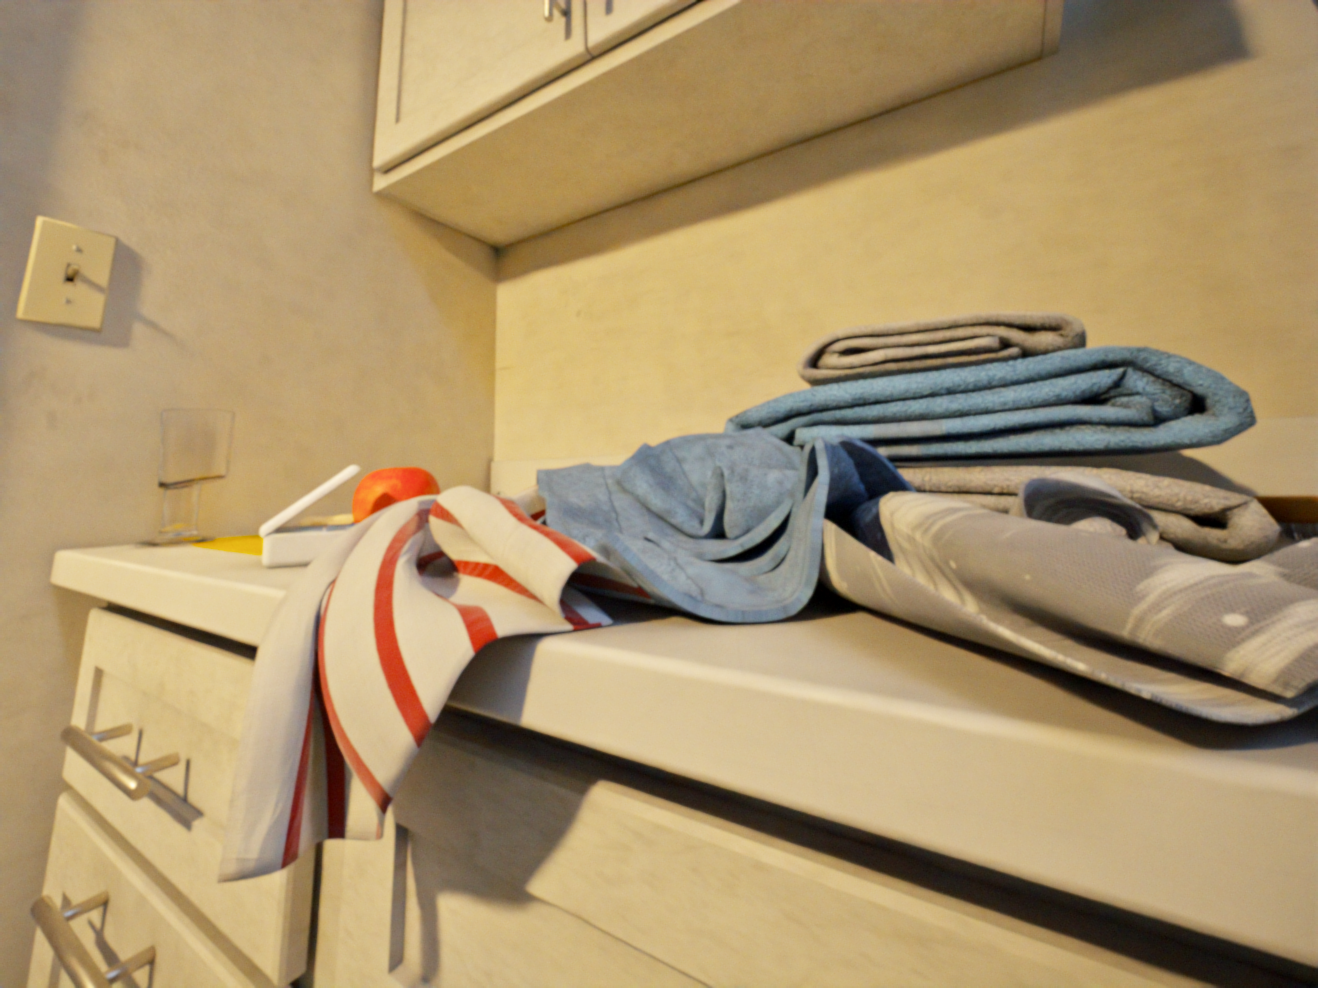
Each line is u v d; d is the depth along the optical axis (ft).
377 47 3.365
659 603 0.776
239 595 1.122
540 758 0.782
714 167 2.968
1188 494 1.102
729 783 0.530
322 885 1.074
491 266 3.879
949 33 2.103
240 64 2.681
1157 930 0.469
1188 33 2.003
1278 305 1.766
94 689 1.747
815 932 0.549
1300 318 1.735
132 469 2.117
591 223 3.489
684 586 0.843
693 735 0.556
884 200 2.505
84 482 2.002
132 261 2.216
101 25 2.252
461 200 3.254
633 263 3.249
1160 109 2.012
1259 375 1.764
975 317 1.445
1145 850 0.372
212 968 1.119
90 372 2.061
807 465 0.911
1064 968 0.449
